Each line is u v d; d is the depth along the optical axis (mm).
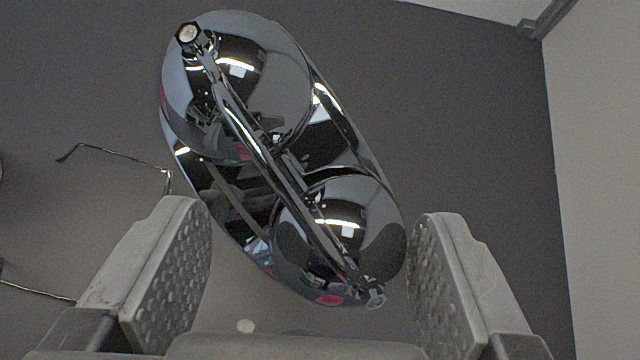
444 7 525
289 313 345
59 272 335
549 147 455
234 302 343
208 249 126
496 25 530
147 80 426
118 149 389
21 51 422
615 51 386
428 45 499
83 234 351
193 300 113
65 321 70
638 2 369
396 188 409
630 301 315
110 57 433
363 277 103
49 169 372
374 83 463
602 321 338
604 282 344
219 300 342
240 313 340
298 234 111
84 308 73
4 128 383
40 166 372
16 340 311
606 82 390
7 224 347
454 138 444
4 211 351
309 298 119
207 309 338
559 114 456
